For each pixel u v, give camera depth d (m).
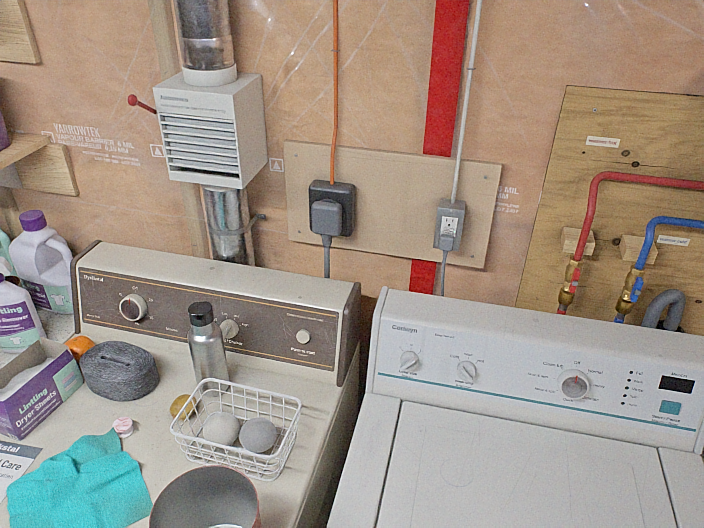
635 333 1.134
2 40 1.262
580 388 1.095
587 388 1.093
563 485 1.035
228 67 1.101
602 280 1.246
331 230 1.239
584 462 1.078
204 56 1.065
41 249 1.441
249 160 1.183
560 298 1.203
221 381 1.122
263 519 0.975
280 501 1.004
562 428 1.155
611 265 1.221
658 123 1.037
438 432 1.131
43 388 1.124
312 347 1.227
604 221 1.168
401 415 1.169
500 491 1.023
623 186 1.118
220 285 1.246
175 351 1.316
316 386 1.235
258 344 1.257
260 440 1.043
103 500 0.998
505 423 1.155
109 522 0.964
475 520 0.975
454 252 1.291
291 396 1.091
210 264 1.313
